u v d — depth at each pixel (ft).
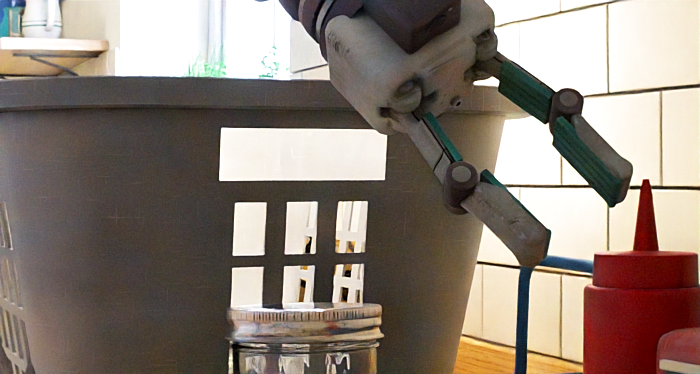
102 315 2.678
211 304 2.708
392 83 2.008
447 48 2.035
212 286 2.702
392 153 2.807
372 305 2.491
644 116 3.321
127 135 2.596
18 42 9.791
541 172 3.820
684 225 3.163
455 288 2.968
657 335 1.817
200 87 2.567
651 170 3.295
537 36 3.832
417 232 2.861
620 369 1.834
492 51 2.074
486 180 1.966
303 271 4.156
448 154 1.985
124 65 9.649
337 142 4.048
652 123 3.288
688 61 3.139
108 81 2.518
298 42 5.816
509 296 4.011
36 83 2.543
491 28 2.072
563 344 3.709
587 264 2.374
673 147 3.203
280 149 4.416
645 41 3.311
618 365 1.836
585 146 1.979
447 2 1.978
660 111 3.260
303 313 2.361
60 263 2.687
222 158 4.475
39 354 2.818
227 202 2.685
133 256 2.646
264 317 2.376
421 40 2.008
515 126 3.965
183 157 2.635
